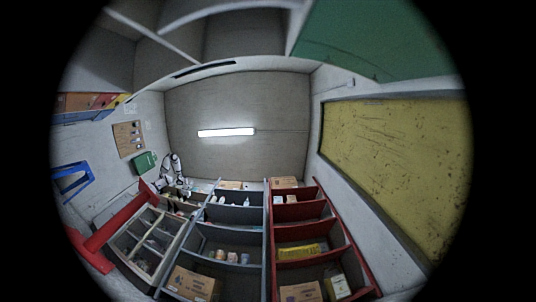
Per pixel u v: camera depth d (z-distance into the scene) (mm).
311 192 1597
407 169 310
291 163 2333
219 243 1034
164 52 368
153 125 1645
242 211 1262
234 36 392
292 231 974
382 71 276
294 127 2077
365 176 735
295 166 2356
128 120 994
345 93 881
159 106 1740
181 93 1833
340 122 1162
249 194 1566
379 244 327
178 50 254
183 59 408
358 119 827
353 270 416
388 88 364
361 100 732
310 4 106
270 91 1861
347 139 1046
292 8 180
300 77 1738
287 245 1034
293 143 2185
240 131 2081
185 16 120
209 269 662
